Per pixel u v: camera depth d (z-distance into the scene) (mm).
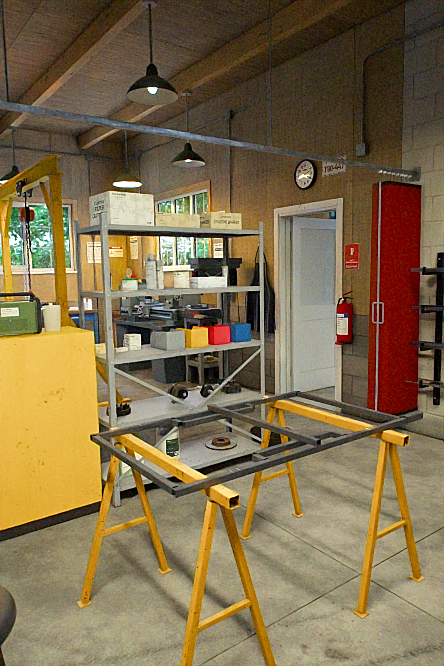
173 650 1932
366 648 1923
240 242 6153
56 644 1975
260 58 5205
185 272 3451
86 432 2967
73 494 2952
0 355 2649
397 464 2201
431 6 3968
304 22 4072
